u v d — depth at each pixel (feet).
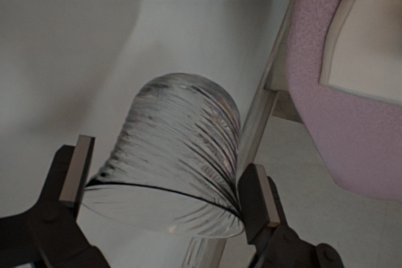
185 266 2.477
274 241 0.453
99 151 0.864
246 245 5.789
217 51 1.640
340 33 0.888
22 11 0.538
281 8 3.448
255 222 0.512
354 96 1.137
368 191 1.990
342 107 1.226
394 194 1.881
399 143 1.332
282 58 5.897
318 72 1.081
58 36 0.619
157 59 1.024
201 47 1.389
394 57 0.908
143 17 0.876
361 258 5.506
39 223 0.364
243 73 2.514
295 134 6.449
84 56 0.699
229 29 1.734
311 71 1.089
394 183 1.732
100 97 0.795
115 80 0.834
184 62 1.251
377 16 0.803
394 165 1.534
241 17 1.908
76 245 0.360
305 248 0.485
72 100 0.704
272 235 0.463
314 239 5.690
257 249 0.503
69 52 0.656
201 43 1.374
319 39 0.942
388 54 0.905
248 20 2.111
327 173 6.082
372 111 1.185
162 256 1.841
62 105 0.680
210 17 1.387
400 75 0.964
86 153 0.454
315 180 6.061
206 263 5.877
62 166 0.443
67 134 0.722
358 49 0.920
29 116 0.610
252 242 0.521
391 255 5.474
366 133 1.346
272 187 0.552
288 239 0.458
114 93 0.847
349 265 5.488
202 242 3.035
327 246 0.481
